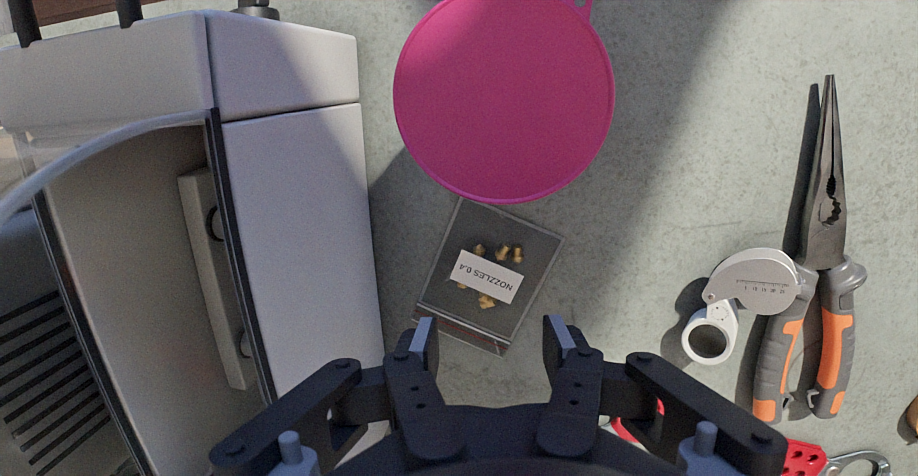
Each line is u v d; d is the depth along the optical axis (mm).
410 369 133
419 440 85
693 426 104
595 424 89
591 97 150
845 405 279
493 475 51
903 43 199
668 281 269
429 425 91
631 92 235
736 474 88
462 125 161
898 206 229
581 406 101
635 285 273
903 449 285
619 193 255
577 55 146
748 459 86
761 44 214
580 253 272
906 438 281
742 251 247
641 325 282
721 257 258
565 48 146
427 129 163
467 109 158
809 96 219
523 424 104
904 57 202
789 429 293
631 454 90
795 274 231
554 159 160
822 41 208
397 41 245
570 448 81
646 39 224
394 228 285
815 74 214
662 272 268
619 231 263
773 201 242
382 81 254
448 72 155
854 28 202
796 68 215
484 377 314
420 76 157
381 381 135
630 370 132
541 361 302
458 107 159
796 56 213
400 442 98
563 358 148
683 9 216
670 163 245
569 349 148
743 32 214
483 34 149
